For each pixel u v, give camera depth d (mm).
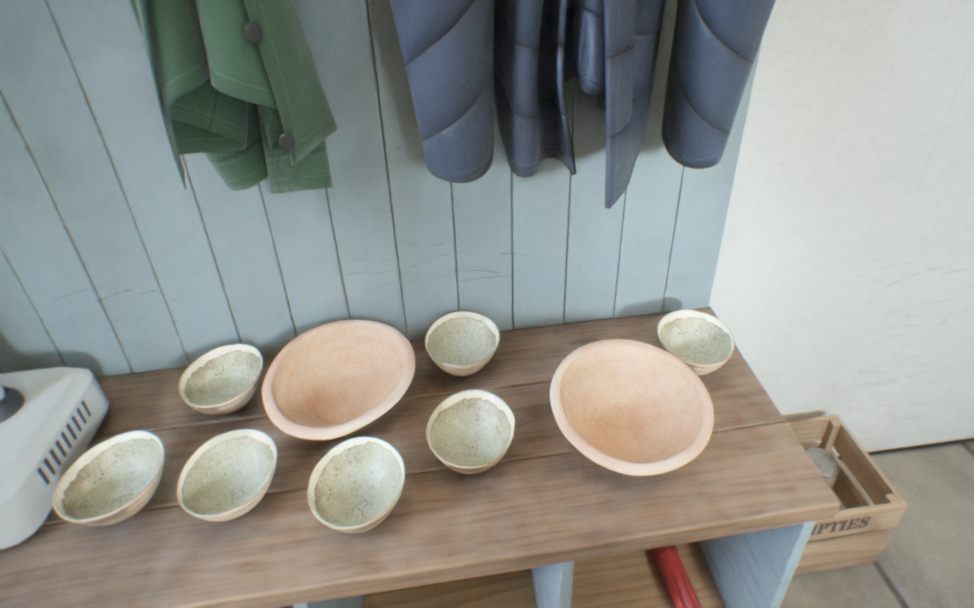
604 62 660
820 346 1195
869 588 1149
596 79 665
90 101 743
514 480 787
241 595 668
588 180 907
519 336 1025
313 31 740
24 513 708
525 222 929
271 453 768
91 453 765
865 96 917
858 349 1217
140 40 716
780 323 1145
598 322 1051
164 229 845
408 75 667
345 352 938
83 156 776
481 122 690
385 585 693
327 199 862
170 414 892
